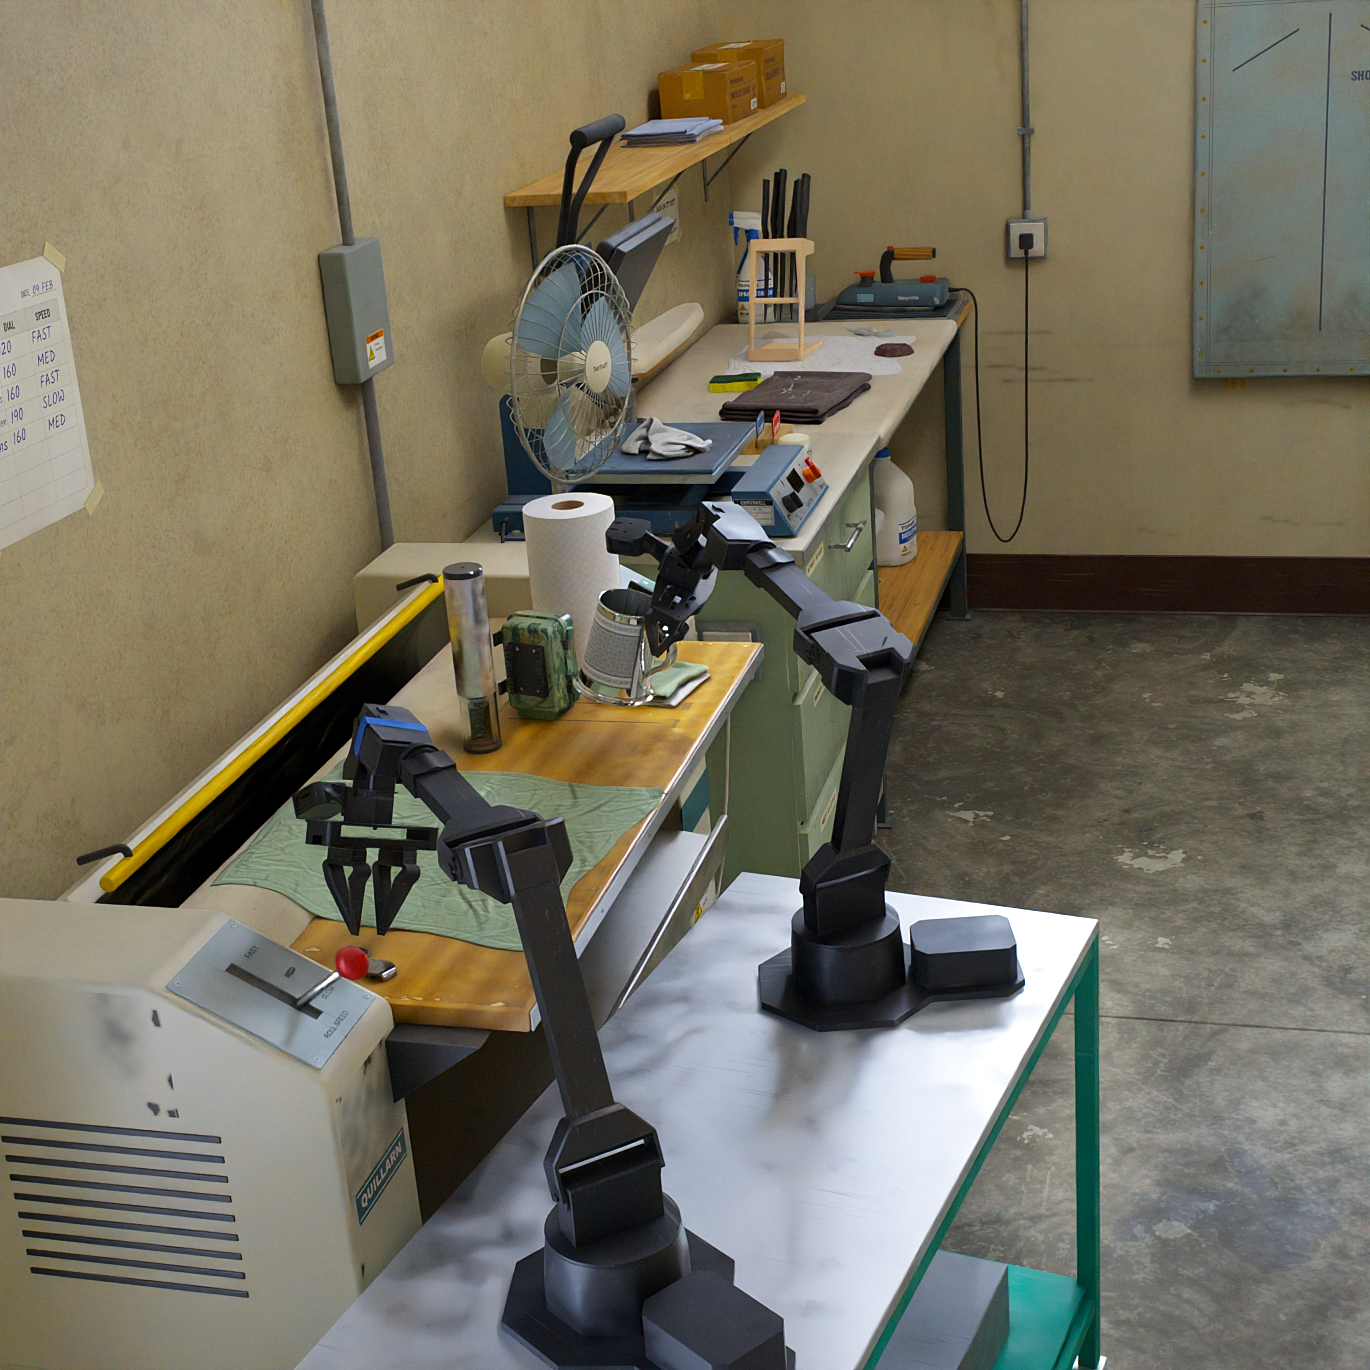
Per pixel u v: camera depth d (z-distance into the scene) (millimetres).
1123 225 5245
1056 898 4098
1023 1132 3354
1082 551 5578
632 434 3636
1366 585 5407
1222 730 4811
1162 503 5474
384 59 3306
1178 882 4122
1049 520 5571
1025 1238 3095
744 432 3716
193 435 2738
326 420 3129
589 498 2836
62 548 2443
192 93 2715
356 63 3204
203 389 2761
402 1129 2060
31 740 2389
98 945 1990
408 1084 2025
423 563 3070
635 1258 1799
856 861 2295
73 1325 2087
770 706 3578
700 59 4921
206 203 2758
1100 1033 3617
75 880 2486
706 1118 2142
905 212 5375
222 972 1959
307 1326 2004
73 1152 2002
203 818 2365
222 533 2821
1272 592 5478
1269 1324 2875
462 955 2115
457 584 2531
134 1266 2033
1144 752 4728
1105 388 5404
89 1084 1966
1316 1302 2911
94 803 2523
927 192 5342
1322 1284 2946
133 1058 1940
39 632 2400
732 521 2369
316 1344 1853
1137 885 4123
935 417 5550
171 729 2699
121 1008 1922
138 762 2621
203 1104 1938
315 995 1950
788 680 3553
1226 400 5335
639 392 4632
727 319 5395
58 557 2435
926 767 4742
